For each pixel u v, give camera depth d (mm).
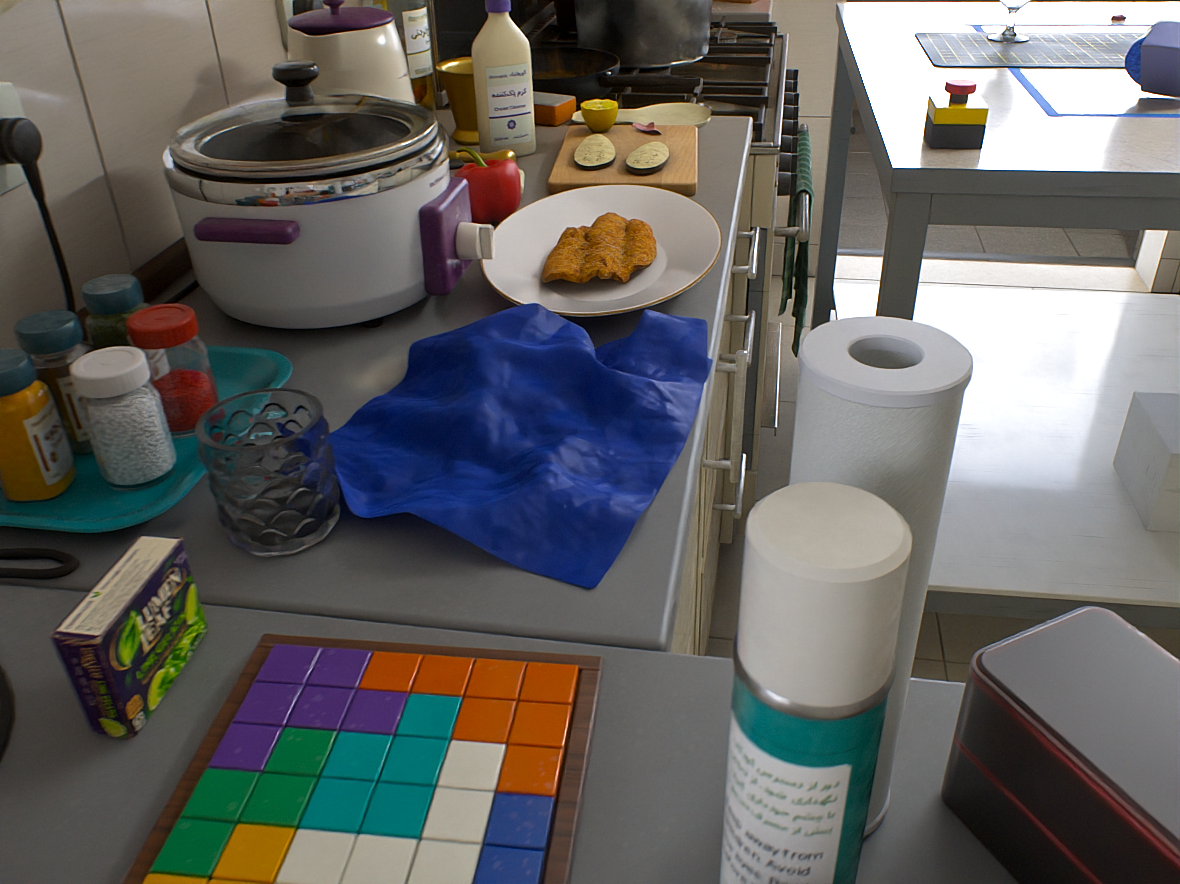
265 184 865
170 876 466
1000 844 472
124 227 1030
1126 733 424
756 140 1641
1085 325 2438
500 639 614
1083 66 1734
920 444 371
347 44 1126
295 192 868
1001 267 3333
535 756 519
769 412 2174
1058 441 2009
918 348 387
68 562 676
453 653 589
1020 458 1961
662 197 1202
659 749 540
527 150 1444
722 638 1900
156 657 568
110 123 997
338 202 884
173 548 579
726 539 2050
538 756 519
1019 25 2060
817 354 383
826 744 348
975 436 2032
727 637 1900
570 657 584
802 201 1921
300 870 467
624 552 682
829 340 393
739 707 366
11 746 552
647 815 505
